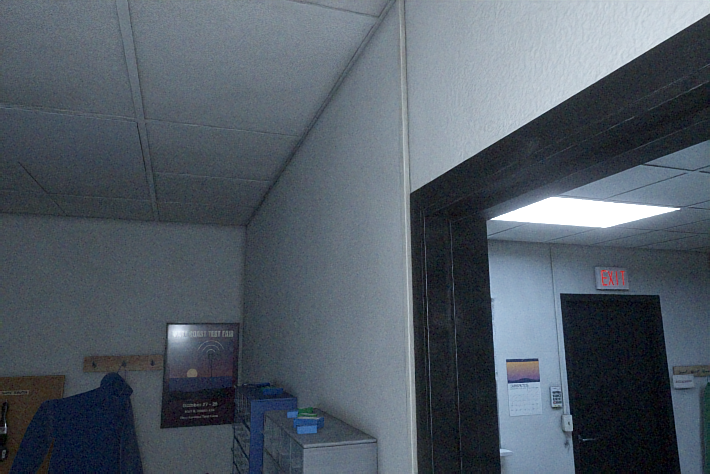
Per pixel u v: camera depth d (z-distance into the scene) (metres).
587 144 0.581
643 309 4.665
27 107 1.654
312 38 1.294
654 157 0.627
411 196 0.992
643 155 0.583
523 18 0.695
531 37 0.677
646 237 4.130
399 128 1.048
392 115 1.121
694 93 0.458
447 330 0.910
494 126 0.747
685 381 4.503
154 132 1.881
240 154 2.121
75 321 3.085
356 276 1.290
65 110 1.682
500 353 4.001
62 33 1.260
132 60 1.376
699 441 4.491
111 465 2.929
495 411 0.912
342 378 1.352
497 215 0.932
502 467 3.828
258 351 2.725
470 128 0.810
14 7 1.158
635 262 4.628
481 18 0.797
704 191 2.766
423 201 0.942
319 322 1.599
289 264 2.082
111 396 2.994
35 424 2.819
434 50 0.945
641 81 0.501
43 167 2.261
